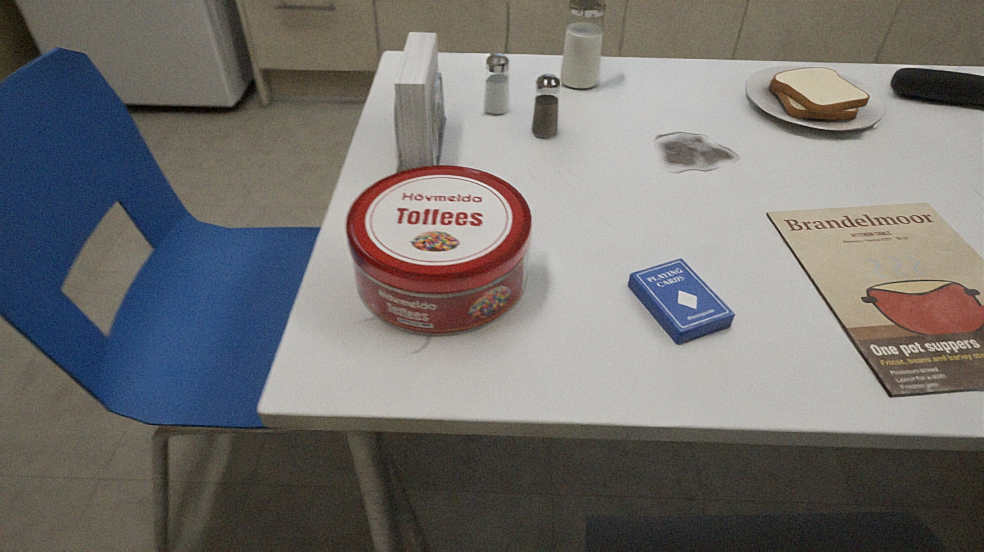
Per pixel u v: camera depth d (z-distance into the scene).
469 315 0.635
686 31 2.207
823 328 0.662
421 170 0.723
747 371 0.620
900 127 0.959
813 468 1.364
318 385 0.601
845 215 0.793
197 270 1.120
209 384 0.956
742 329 0.660
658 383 0.608
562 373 0.615
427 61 0.808
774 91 1.010
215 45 2.199
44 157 0.870
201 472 1.337
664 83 1.051
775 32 2.201
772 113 0.946
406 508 1.071
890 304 0.682
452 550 1.226
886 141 0.930
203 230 1.162
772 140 0.927
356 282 0.682
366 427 0.588
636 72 1.078
